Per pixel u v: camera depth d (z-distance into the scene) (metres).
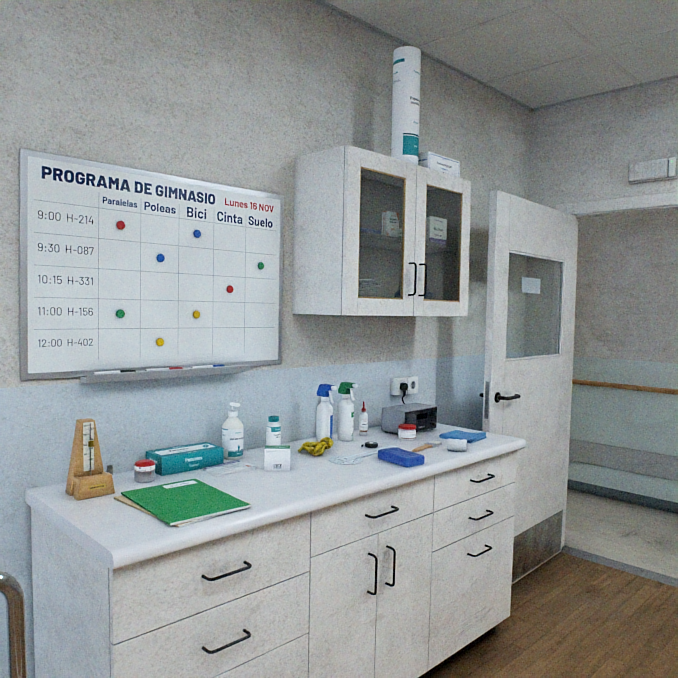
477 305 3.349
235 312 2.198
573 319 3.604
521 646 2.556
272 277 2.309
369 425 2.769
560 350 3.423
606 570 3.336
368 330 2.730
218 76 2.112
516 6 2.416
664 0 2.320
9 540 1.707
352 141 2.596
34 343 1.715
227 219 2.153
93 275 1.825
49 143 1.728
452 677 2.330
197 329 2.091
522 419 3.111
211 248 2.113
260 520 1.572
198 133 2.069
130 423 1.952
